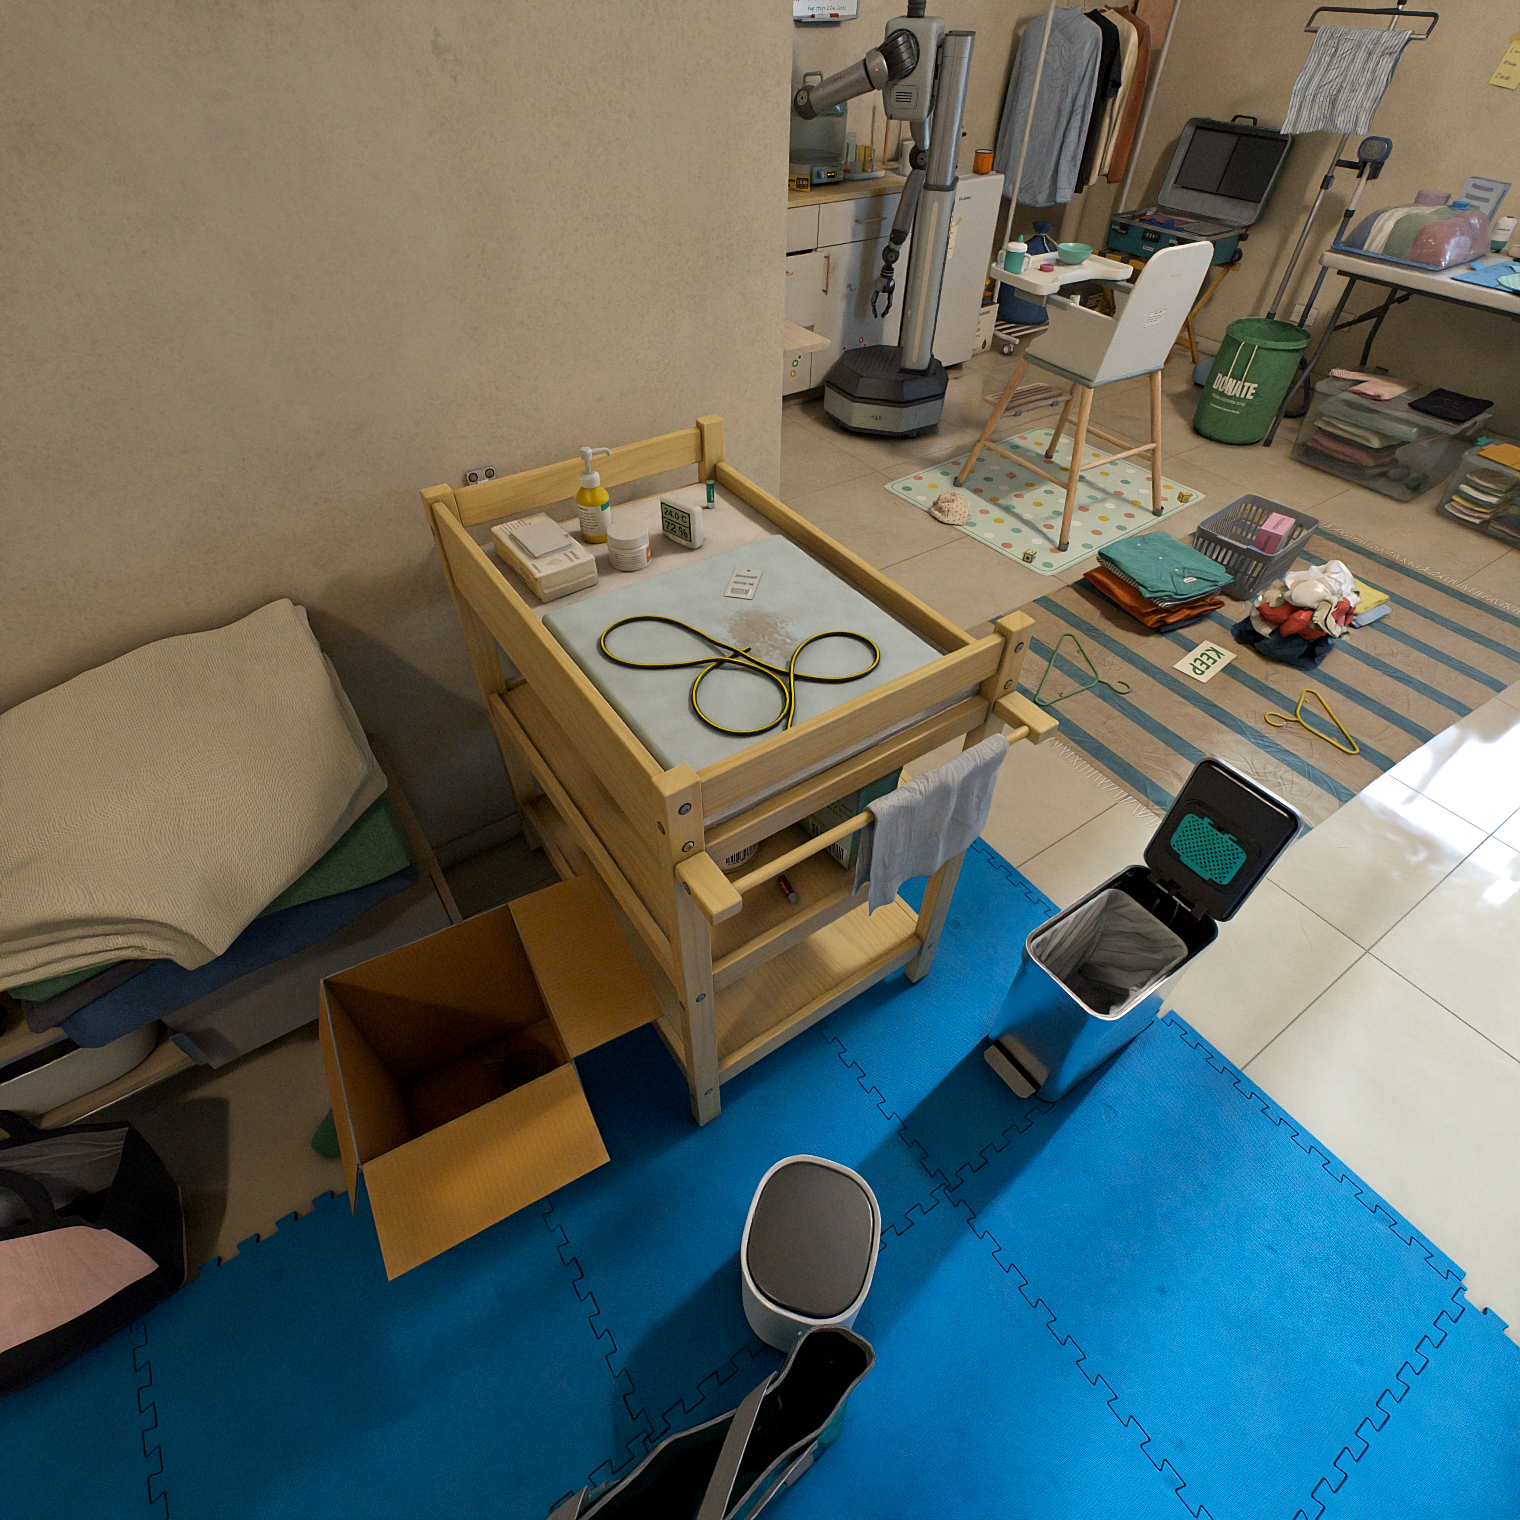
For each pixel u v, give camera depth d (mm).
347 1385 1225
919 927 1585
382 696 1569
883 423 3559
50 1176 1307
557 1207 1402
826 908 1253
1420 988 1736
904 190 3372
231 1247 1361
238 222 1044
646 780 900
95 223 972
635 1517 1002
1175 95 4145
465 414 1345
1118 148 3972
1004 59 3916
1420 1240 1385
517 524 1364
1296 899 1897
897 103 2903
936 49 2809
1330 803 2108
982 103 3989
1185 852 1400
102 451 1104
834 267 3527
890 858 1079
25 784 1164
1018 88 3903
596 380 1438
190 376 1110
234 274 1072
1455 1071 1607
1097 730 2293
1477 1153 1497
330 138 1047
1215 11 3870
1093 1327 1290
